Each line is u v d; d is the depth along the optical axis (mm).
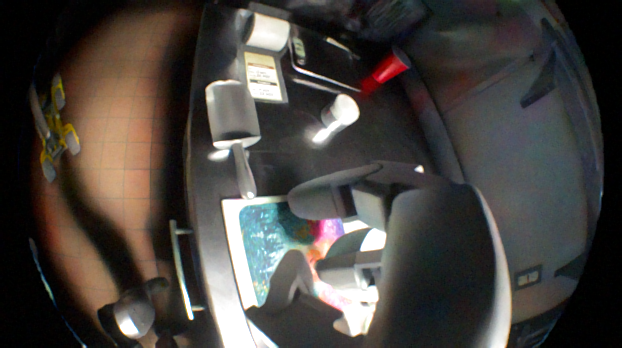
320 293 321
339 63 590
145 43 1184
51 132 484
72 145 663
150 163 1013
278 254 313
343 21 676
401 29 736
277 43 432
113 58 1005
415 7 627
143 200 929
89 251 644
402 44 832
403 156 623
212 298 248
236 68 413
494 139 558
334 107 450
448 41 659
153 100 1124
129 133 983
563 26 126
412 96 797
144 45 1176
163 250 902
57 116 570
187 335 774
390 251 56
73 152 680
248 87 405
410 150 661
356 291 207
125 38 1089
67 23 535
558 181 355
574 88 182
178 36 1365
